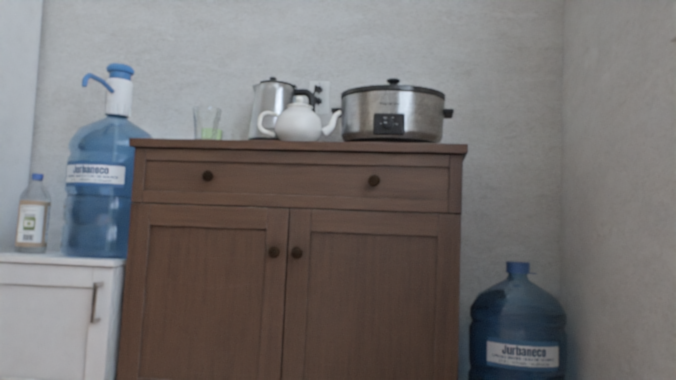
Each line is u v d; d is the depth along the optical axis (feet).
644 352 3.750
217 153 5.387
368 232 5.120
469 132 6.319
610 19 4.666
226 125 6.730
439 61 6.433
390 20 6.554
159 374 5.311
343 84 6.569
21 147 6.841
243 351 5.217
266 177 5.325
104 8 7.080
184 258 5.372
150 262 5.416
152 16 6.981
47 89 7.097
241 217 5.301
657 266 3.575
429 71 6.440
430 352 4.981
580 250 5.307
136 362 5.325
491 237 6.190
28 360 5.452
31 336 5.469
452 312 4.957
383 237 5.123
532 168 6.190
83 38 7.086
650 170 3.727
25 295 5.513
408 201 5.093
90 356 5.341
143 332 5.367
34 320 5.478
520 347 5.105
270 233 5.248
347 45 6.602
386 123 5.342
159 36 6.946
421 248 5.067
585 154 5.238
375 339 5.057
